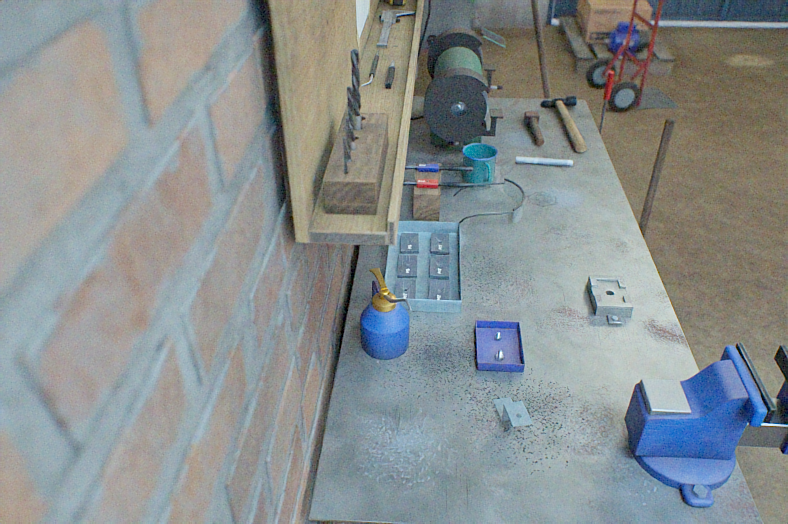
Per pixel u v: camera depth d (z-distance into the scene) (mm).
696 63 4845
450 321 1234
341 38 949
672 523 899
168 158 424
